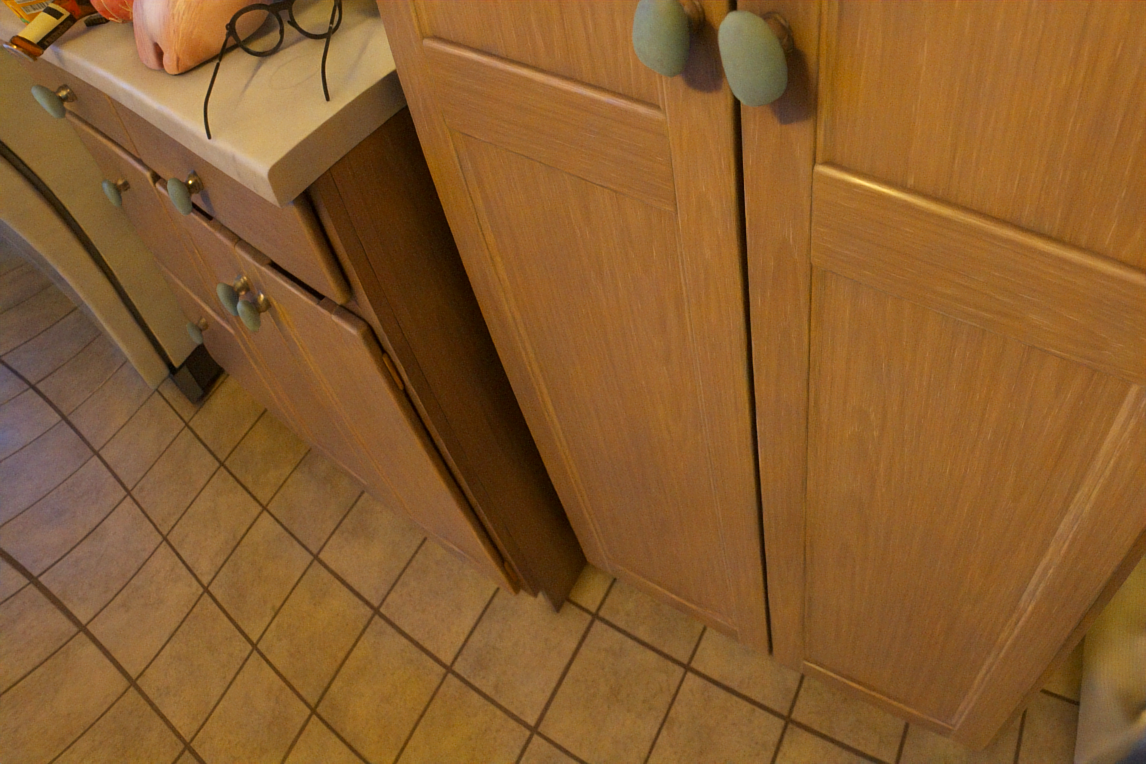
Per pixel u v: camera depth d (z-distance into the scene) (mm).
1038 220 400
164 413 1206
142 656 874
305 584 1058
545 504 1019
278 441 1238
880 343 512
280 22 567
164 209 770
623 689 1057
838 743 1045
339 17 602
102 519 1010
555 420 812
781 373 565
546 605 1131
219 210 628
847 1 363
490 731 973
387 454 876
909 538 664
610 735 1005
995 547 619
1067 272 404
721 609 991
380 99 568
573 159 507
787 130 418
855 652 898
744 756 1014
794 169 433
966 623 731
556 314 665
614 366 680
